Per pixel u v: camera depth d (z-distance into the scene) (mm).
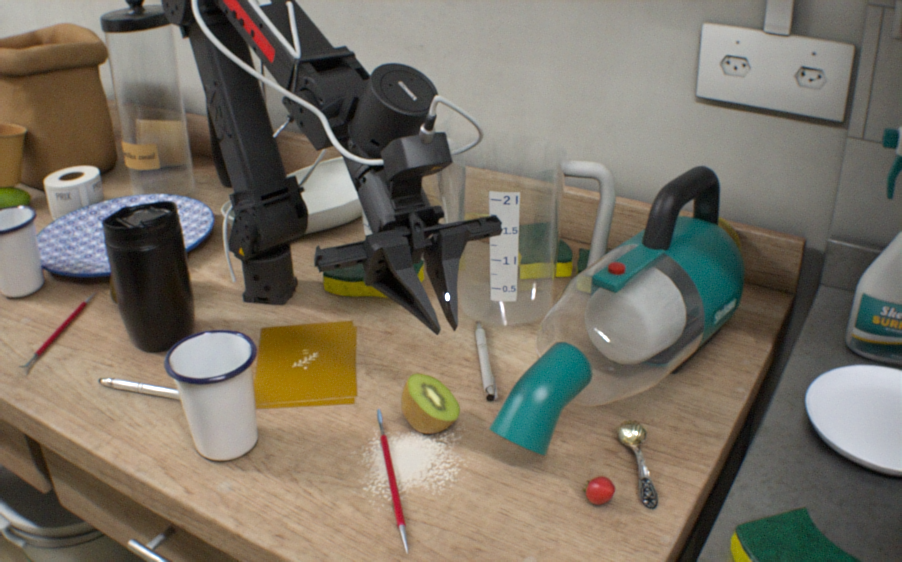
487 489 717
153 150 1237
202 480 729
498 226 759
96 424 799
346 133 787
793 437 734
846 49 869
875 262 815
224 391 709
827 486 675
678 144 1034
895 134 746
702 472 728
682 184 810
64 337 942
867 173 915
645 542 657
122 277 862
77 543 1320
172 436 783
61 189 1207
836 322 905
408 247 696
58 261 1072
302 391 846
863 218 939
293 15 791
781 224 1004
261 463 750
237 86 911
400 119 697
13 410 835
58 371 880
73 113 1313
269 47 800
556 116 1108
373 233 733
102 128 1363
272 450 766
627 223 1085
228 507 699
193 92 1459
